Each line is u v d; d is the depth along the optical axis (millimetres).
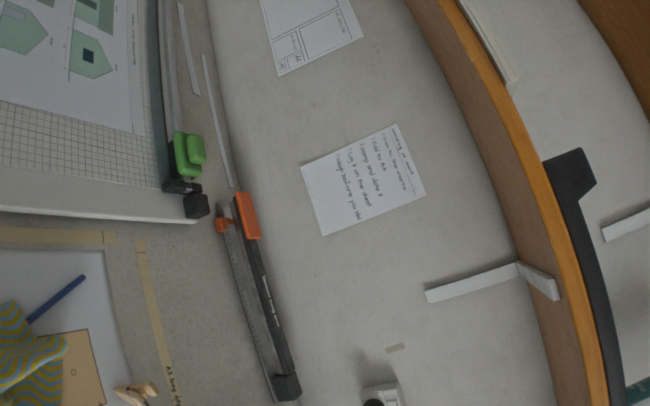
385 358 563
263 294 574
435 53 547
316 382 609
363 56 643
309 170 657
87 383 282
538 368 458
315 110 672
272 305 583
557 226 264
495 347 492
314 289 632
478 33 303
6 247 254
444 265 543
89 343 306
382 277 583
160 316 414
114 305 356
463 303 523
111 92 434
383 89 619
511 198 393
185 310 459
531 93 509
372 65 633
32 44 315
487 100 318
